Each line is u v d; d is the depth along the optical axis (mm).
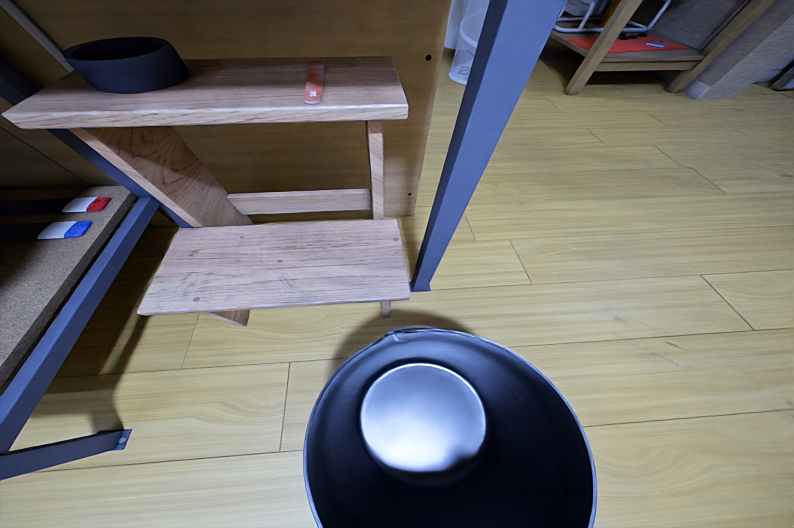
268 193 588
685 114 1274
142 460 464
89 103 272
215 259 442
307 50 398
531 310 644
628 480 453
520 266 723
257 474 454
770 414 514
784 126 1209
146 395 526
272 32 375
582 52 1303
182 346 586
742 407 521
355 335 603
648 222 829
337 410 402
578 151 1073
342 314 634
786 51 1183
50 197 575
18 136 496
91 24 354
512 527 319
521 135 1146
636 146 1099
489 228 809
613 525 419
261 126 510
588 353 582
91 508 427
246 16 357
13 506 428
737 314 642
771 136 1154
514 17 159
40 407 512
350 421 460
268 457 468
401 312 639
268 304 393
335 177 652
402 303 653
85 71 267
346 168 627
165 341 592
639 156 1054
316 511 272
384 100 281
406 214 824
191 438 484
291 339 597
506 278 699
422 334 409
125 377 546
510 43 171
